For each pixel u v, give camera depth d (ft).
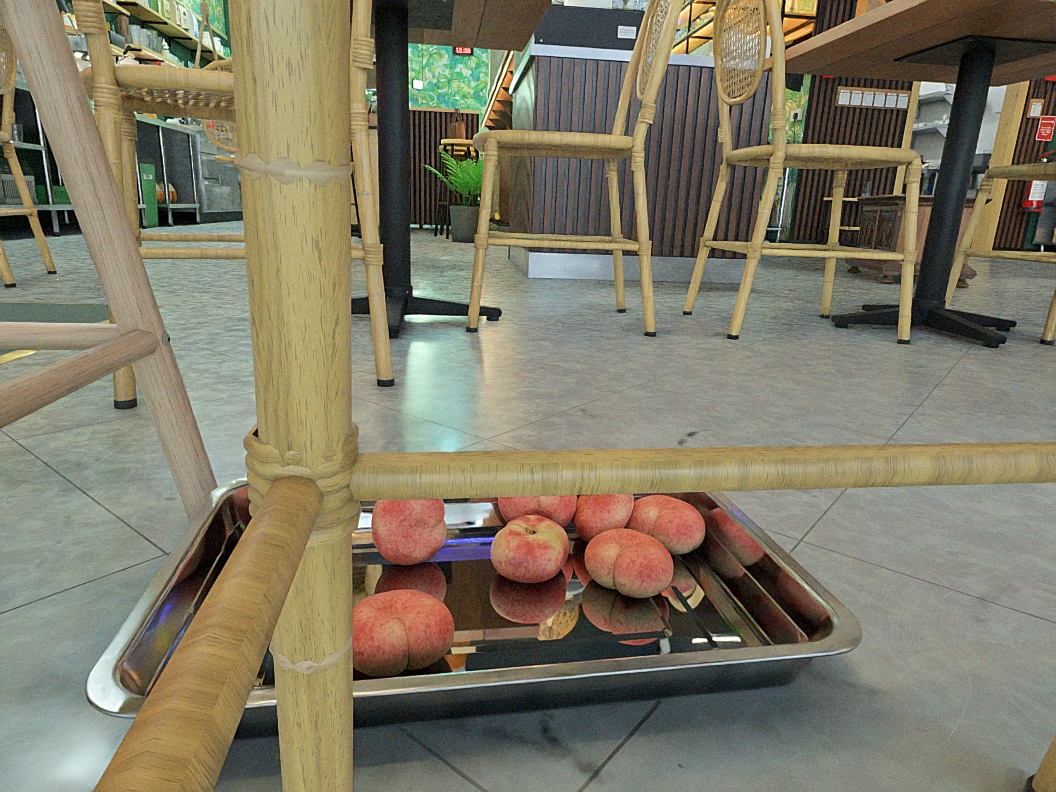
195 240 4.202
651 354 4.643
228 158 12.149
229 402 3.195
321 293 0.562
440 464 0.675
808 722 1.319
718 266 9.558
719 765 1.208
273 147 0.504
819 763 1.221
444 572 1.781
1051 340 5.637
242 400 3.235
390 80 5.030
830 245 6.394
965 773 1.212
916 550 2.027
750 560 1.728
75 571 1.737
